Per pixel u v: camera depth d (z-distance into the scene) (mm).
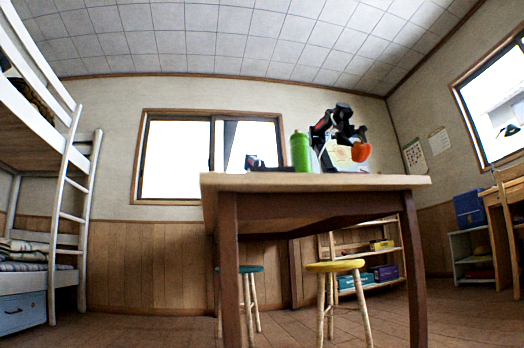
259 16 1885
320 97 2818
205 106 2452
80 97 2195
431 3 1564
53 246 1238
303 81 2800
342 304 1873
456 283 1581
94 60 2097
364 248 2289
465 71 1756
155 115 2379
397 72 2570
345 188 718
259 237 2094
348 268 974
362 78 2724
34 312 952
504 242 1200
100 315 1529
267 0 1724
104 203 1930
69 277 1436
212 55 2317
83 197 1832
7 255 981
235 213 647
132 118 2244
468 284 1503
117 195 1979
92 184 1928
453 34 1808
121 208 1952
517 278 845
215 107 2471
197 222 2053
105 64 2190
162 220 2000
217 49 2241
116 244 1841
